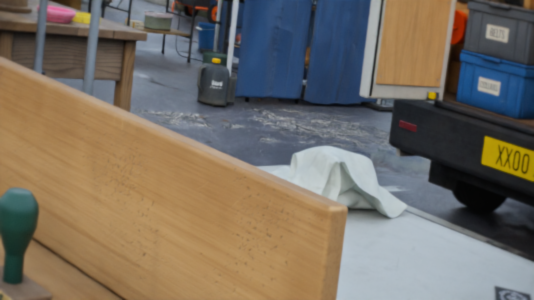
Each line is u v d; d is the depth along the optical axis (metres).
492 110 5.143
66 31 3.092
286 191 0.623
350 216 1.622
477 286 1.374
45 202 0.835
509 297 1.346
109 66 3.275
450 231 1.646
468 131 5.059
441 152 5.184
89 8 7.045
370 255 1.426
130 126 0.744
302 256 0.612
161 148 0.716
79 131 0.796
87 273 0.790
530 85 5.060
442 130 5.178
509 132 4.886
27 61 3.060
